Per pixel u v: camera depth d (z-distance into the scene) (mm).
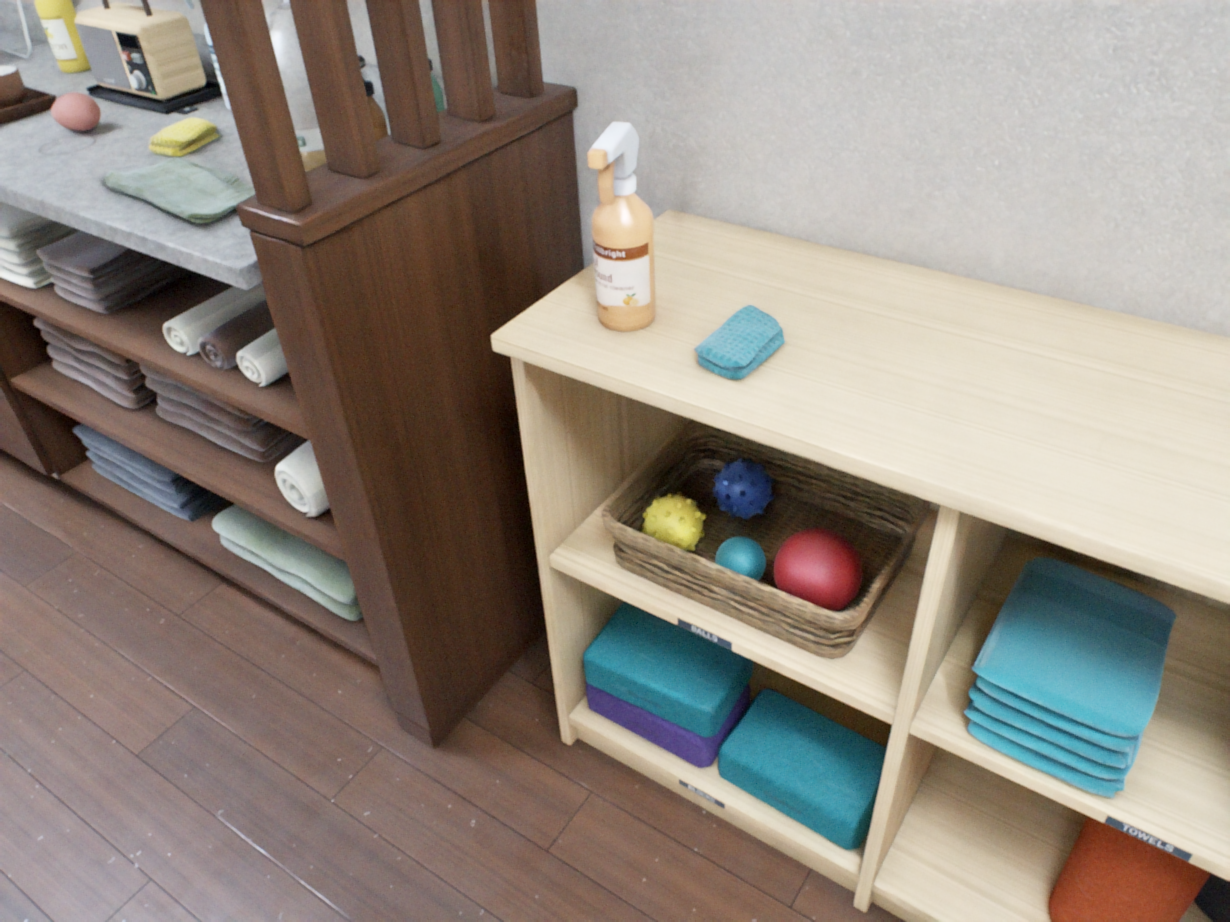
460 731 1634
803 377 1008
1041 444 901
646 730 1480
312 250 1054
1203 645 1155
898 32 1058
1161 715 1081
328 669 1755
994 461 885
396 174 1111
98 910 1416
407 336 1225
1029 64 1001
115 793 1571
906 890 1301
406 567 1377
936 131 1093
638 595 1264
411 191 1135
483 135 1209
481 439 1430
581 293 1175
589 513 1393
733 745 1407
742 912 1368
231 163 1415
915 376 1000
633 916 1371
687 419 1554
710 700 1381
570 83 1343
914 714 1088
